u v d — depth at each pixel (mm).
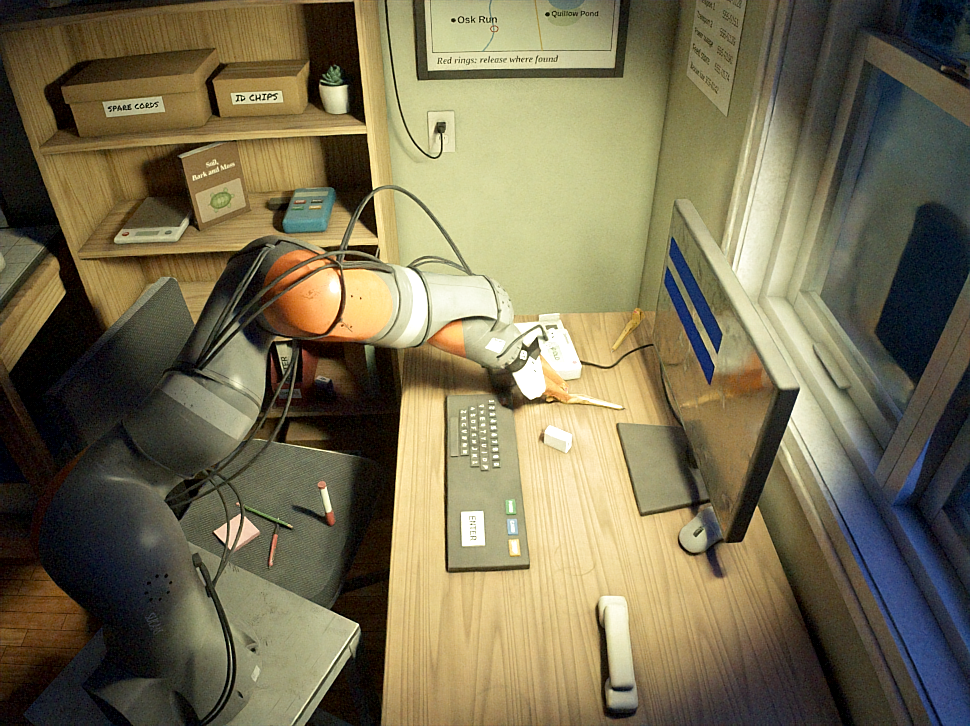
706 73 1503
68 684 1076
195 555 906
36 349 2230
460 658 1056
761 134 1224
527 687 1018
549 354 1572
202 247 1674
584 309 2240
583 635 1084
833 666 1031
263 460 1731
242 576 1255
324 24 1631
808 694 994
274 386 1999
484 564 1172
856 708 957
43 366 2277
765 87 1192
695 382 1207
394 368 1944
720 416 1090
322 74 1553
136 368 1378
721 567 1178
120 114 1494
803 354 1260
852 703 969
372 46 1498
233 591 1230
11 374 2291
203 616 963
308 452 1753
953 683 796
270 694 1080
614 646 1022
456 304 1161
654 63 1755
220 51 1653
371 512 1635
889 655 862
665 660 1048
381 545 2121
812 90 1159
